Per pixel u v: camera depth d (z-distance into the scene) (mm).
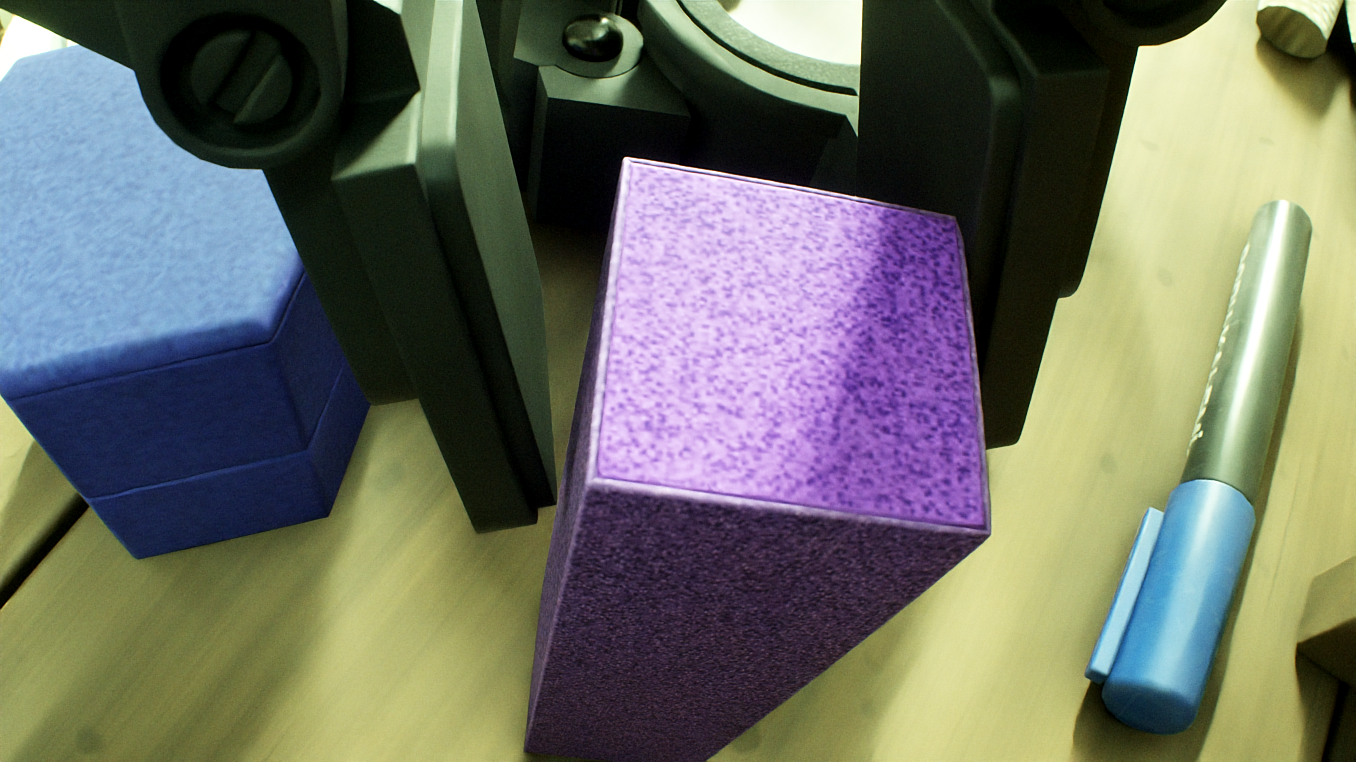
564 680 98
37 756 125
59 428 105
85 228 104
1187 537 159
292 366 115
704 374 62
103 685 132
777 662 87
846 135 139
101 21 53
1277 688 165
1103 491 178
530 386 81
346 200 57
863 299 66
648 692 100
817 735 148
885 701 152
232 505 136
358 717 138
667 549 65
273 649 140
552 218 169
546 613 105
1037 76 57
